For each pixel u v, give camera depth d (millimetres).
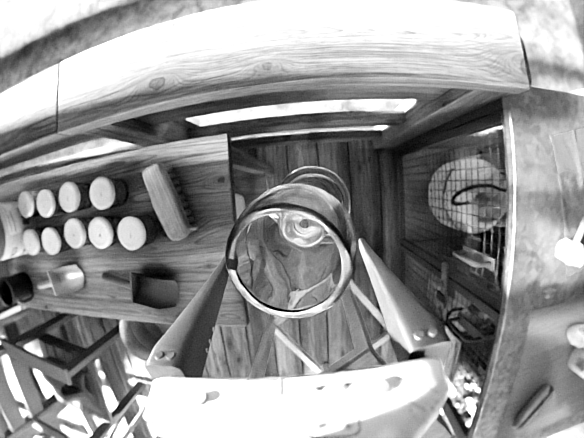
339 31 309
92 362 1068
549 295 417
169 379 92
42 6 1246
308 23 311
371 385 81
